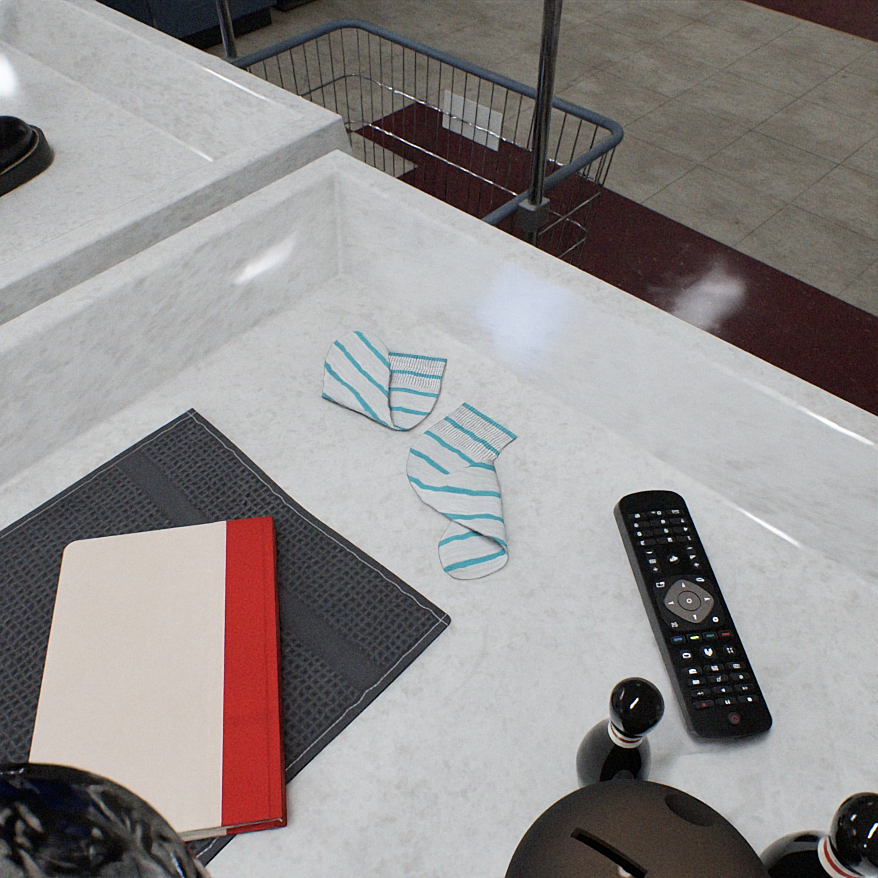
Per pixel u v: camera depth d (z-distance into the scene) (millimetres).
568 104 1389
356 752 505
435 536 610
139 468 651
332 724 513
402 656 543
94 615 545
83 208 899
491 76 1465
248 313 759
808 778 493
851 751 504
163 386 714
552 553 600
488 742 508
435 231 743
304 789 490
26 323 649
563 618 565
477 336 737
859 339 2013
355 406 684
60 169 952
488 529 598
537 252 708
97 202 906
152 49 990
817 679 535
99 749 486
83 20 1059
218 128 948
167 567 570
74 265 720
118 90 1043
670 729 513
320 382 718
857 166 2541
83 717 499
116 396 690
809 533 598
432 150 2613
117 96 1046
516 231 2319
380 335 759
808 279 2170
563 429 681
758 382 602
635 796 383
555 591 579
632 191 2452
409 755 503
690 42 3133
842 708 522
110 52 1038
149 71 1001
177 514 621
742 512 623
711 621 538
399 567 593
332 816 480
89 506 626
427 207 755
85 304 665
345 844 470
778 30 3202
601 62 3023
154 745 488
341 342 749
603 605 571
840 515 583
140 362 699
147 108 1016
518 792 488
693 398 631
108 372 683
